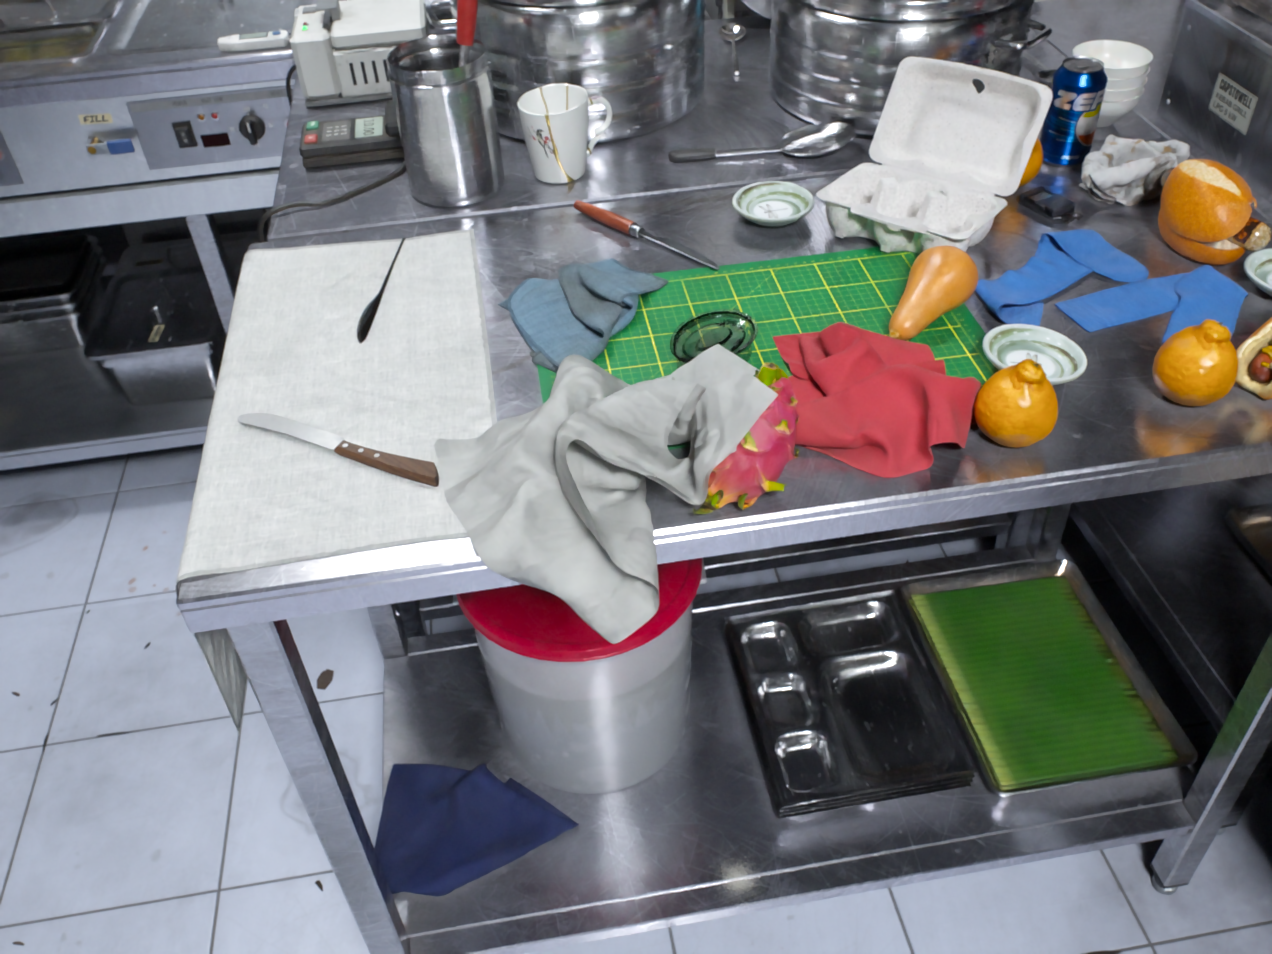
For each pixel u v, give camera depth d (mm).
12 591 2175
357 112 1595
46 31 1889
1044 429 948
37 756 1877
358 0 1641
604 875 1455
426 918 1421
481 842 1492
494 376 1093
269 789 1809
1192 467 974
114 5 1957
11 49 1893
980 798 1517
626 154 1455
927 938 1577
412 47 1331
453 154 1313
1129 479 970
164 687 1978
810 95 1468
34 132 1793
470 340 1139
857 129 1454
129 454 2485
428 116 1282
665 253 1258
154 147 1837
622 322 1133
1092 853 1664
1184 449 968
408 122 1299
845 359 1020
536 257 1264
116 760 1864
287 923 1634
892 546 1917
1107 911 1596
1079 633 1708
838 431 972
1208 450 966
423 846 1492
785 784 1489
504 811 1527
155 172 1868
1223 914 1585
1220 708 1611
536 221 1328
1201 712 1845
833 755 1519
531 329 1142
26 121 1780
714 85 1614
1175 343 989
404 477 977
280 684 994
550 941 1395
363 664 1998
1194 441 975
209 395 2286
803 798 1471
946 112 1296
